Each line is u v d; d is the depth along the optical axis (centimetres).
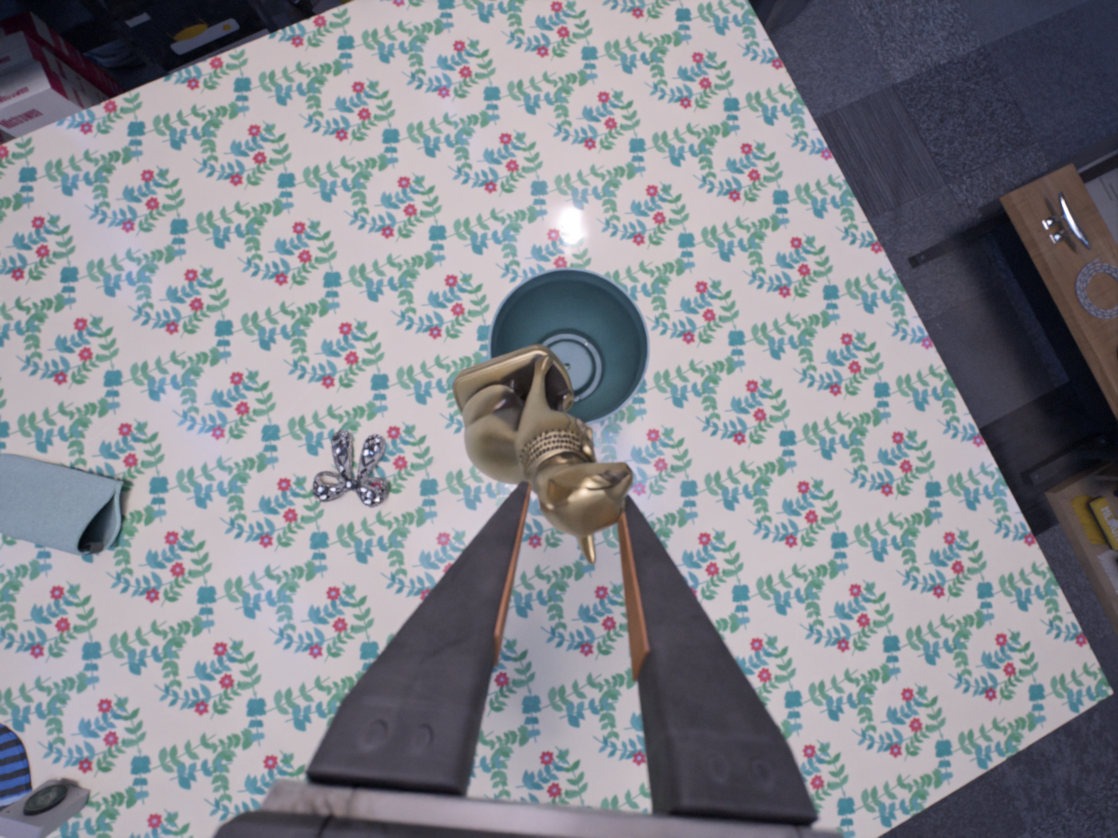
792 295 45.9
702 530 43.8
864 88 147.8
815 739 42.8
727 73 47.4
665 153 46.4
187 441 42.2
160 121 44.3
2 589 40.4
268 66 45.2
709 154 46.6
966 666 44.0
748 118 47.1
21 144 43.5
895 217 144.9
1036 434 141.7
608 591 42.9
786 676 43.1
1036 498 140.2
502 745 41.5
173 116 44.4
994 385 142.3
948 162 147.2
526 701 41.8
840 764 42.7
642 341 35.1
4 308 42.3
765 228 46.3
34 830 35.4
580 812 7.0
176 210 43.7
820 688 43.2
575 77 46.6
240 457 42.3
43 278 42.6
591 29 47.1
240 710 40.6
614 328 39.9
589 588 42.9
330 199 44.5
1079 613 138.1
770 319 45.6
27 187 43.2
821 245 46.5
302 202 44.3
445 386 43.6
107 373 42.3
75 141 43.7
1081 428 142.6
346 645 41.5
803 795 7.2
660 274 45.5
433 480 42.9
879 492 44.8
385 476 42.8
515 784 41.3
